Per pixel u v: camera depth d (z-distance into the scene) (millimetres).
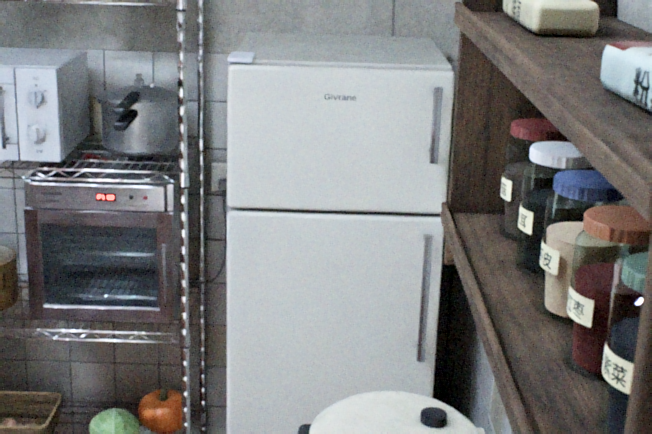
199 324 3339
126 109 2691
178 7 2612
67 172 2906
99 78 3150
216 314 3388
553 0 1265
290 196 2532
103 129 2941
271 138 2487
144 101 2859
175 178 2880
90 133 3161
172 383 3465
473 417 2798
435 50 2746
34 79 2687
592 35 1299
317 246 2571
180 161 2739
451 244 1506
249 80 2444
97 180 2757
